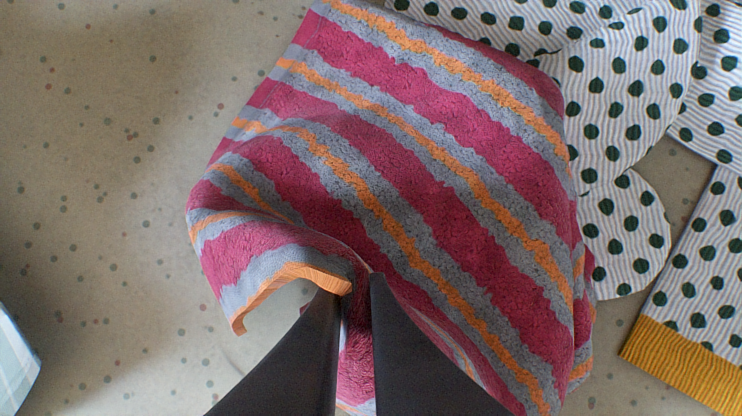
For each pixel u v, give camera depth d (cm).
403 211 21.9
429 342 10.9
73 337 26.3
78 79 27.6
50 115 27.4
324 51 26.4
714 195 26.1
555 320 21.5
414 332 11.4
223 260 17.6
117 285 26.5
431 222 21.8
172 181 27.0
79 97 27.5
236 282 16.9
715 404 25.1
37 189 27.0
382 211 21.9
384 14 25.5
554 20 27.1
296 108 26.1
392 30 25.2
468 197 22.0
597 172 25.8
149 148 27.2
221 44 27.6
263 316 26.3
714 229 25.9
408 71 25.0
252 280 15.8
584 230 26.0
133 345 26.2
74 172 27.1
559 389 21.3
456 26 27.1
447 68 24.2
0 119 27.4
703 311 25.5
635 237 25.9
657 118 25.9
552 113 22.6
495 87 23.2
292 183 22.7
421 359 10.2
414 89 24.8
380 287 14.3
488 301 21.7
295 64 26.7
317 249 14.8
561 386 21.4
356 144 23.1
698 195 26.5
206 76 27.5
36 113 27.4
